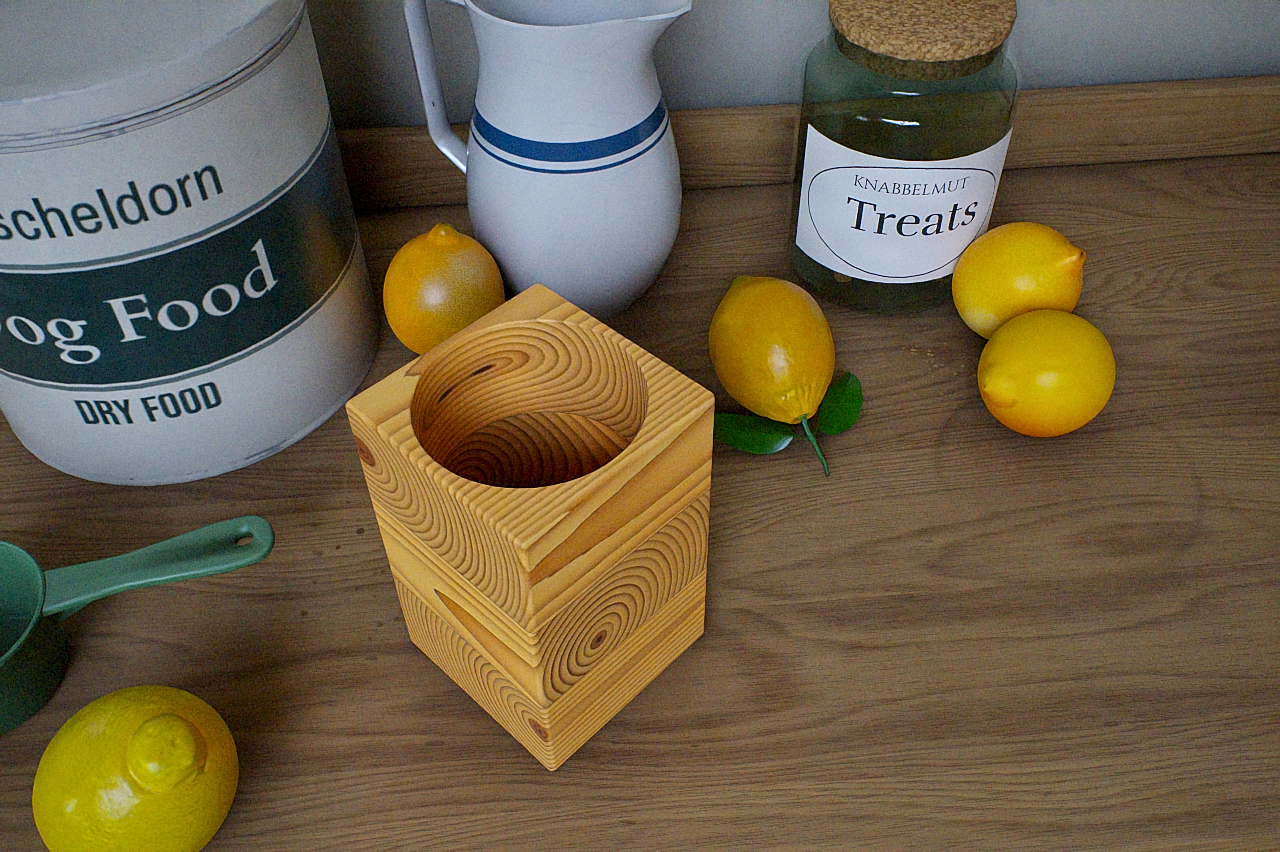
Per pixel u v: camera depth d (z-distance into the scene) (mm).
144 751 368
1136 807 432
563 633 390
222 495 546
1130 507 534
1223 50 721
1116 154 727
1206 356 606
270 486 550
